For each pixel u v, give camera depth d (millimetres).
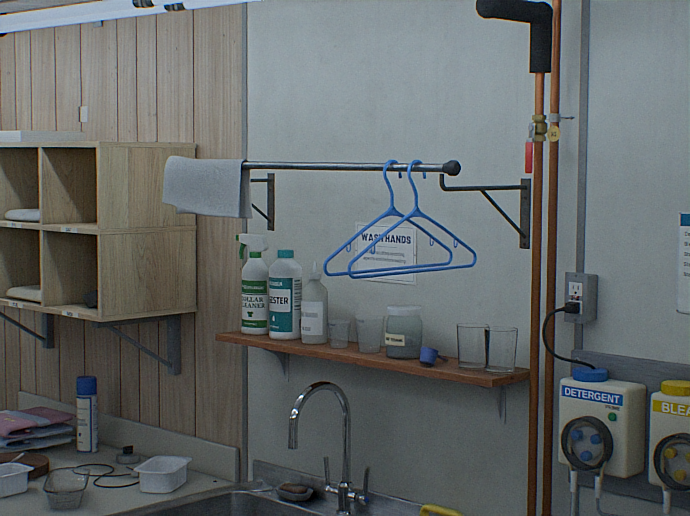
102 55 3879
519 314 2793
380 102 3056
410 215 2580
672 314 2521
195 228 3583
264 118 3361
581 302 2618
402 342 2887
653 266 2545
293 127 3282
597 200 2631
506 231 2806
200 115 3554
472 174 2865
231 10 3432
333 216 3196
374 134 3077
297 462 3348
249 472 3492
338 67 3152
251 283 3269
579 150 2652
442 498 2988
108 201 3357
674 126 2493
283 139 3313
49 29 4083
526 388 2792
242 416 3495
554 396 2739
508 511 2848
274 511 3267
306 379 3303
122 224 3395
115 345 3920
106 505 3272
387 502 3094
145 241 3456
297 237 3296
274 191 3349
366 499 3091
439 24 2909
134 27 3753
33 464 3577
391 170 2632
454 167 2505
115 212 3376
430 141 2950
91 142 3348
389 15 3019
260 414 3444
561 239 2702
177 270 3545
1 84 4317
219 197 3028
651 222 2543
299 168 2832
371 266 3106
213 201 3046
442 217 2937
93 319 3391
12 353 4370
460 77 2874
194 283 3593
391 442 3097
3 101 4314
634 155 2562
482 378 2664
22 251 3839
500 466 2857
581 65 2636
